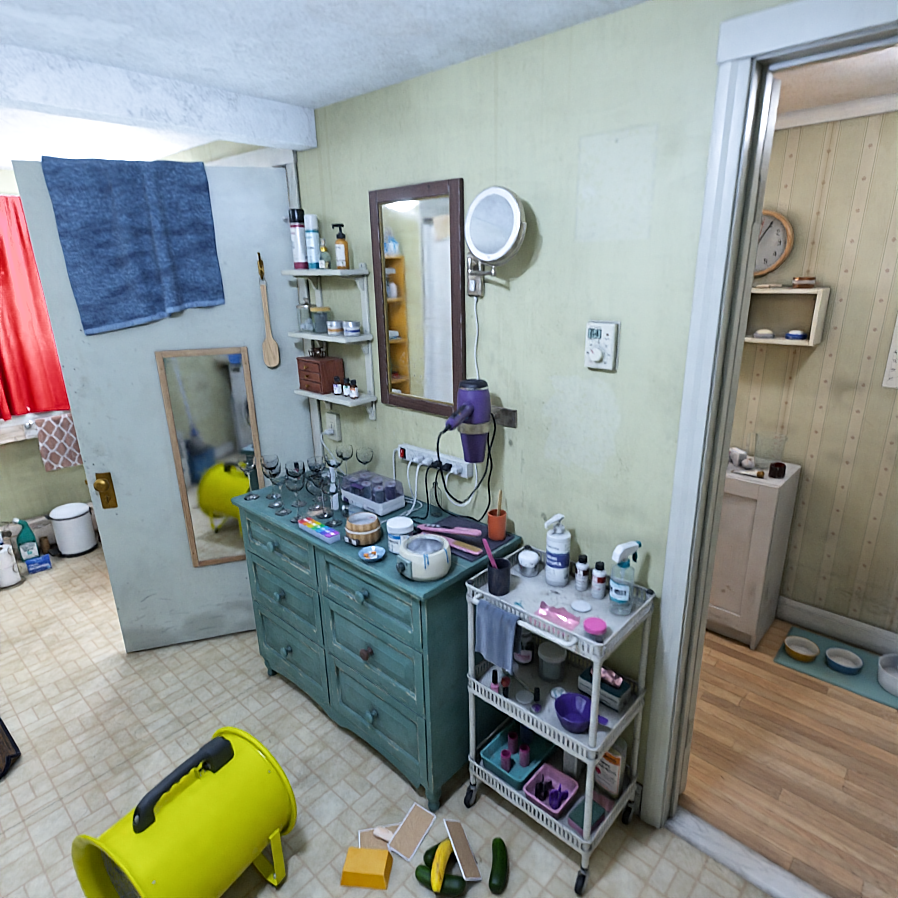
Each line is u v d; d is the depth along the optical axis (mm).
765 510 2377
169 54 1518
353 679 1973
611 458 1593
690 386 1382
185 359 2339
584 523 1706
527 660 1827
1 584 3203
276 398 2489
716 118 1214
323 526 1910
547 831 1782
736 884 1626
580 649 1404
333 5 1248
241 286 2324
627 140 1362
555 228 1540
